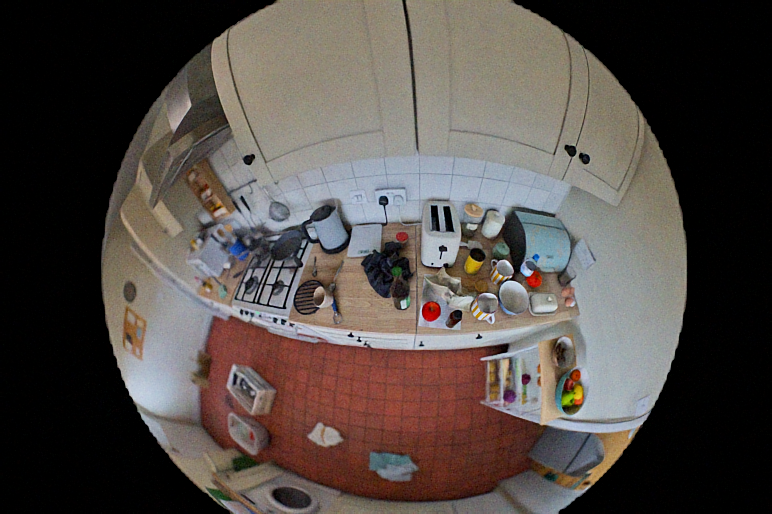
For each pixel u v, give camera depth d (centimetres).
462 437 88.9
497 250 71.4
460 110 23.7
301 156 33.7
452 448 84.1
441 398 113.1
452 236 61.7
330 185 75.4
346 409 112.9
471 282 71.3
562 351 48.4
